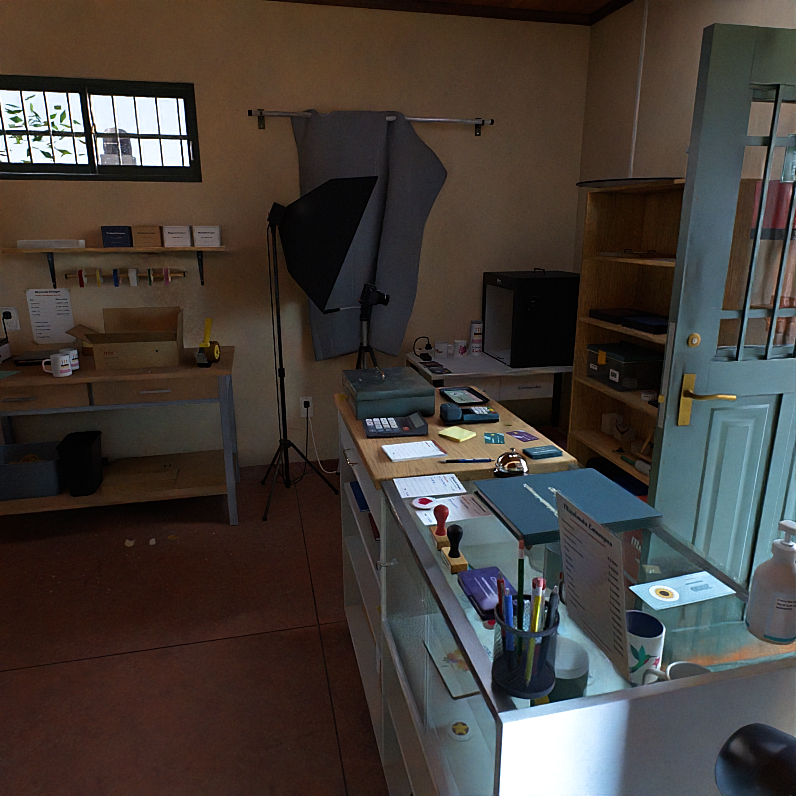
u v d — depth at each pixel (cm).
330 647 226.7
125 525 319.8
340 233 295.9
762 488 196.6
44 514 332.3
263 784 171.0
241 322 352.6
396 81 337.3
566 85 359.3
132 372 289.5
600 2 330.9
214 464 334.1
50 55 297.8
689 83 278.5
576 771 77.9
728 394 182.9
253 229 340.6
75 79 305.2
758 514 199.2
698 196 163.9
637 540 252.8
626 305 326.7
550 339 340.3
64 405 284.0
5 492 301.3
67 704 199.9
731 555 201.3
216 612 247.4
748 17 243.9
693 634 206.2
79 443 322.7
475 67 344.9
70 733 188.4
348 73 330.6
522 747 74.6
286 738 186.4
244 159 330.0
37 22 293.2
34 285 322.9
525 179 368.7
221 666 217.0
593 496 126.6
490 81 348.8
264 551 293.9
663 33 293.4
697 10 270.7
